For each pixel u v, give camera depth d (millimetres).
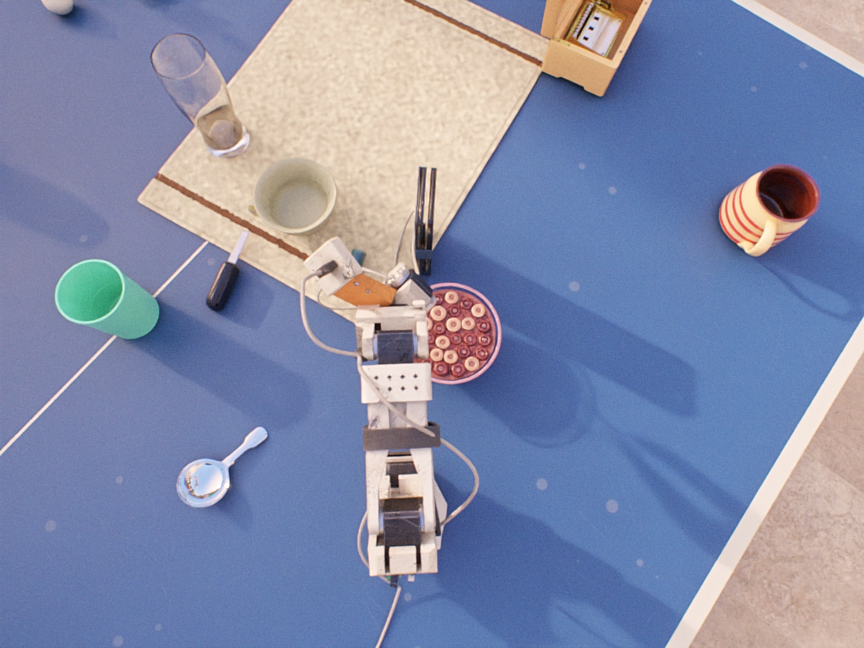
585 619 638
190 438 683
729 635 1326
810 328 732
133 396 695
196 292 732
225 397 697
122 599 636
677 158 795
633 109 815
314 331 721
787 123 812
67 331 716
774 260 757
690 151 798
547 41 839
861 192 785
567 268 749
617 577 650
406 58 827
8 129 789
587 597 644
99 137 789
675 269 751
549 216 768
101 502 663
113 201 764
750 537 664
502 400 701
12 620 629
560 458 684
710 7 864
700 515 670
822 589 1355
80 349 710
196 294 731
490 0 861
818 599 1349
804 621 1336
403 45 832
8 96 803
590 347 721
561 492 674
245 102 803
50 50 824
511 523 663
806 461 1433
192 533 655
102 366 705
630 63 835
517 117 808
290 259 742
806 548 1379
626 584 648
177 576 643
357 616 635
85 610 633
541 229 763
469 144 791
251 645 626
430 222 584
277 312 726
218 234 749
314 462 678
